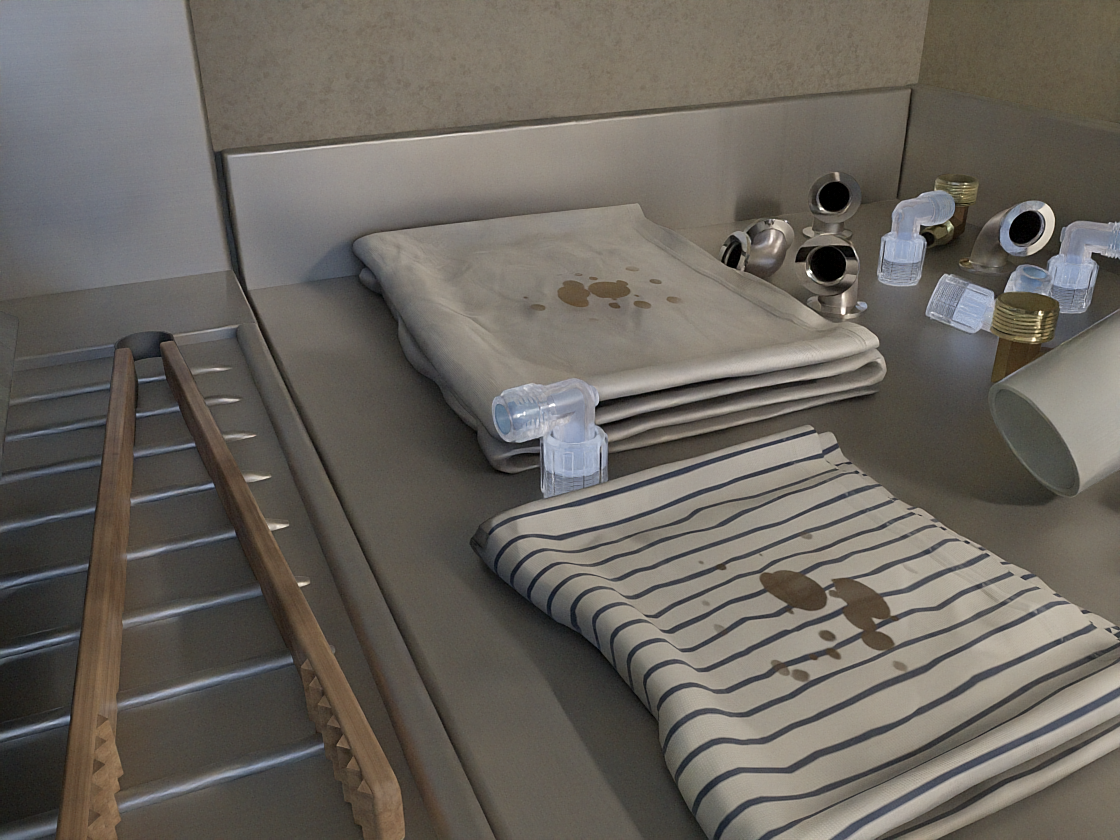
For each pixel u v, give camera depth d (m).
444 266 0.688
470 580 0.417
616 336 0.564
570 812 0.310
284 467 0.484
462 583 0.416
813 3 0.856
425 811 0.298
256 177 0.711
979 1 0.849
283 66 0.714
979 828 0.302
